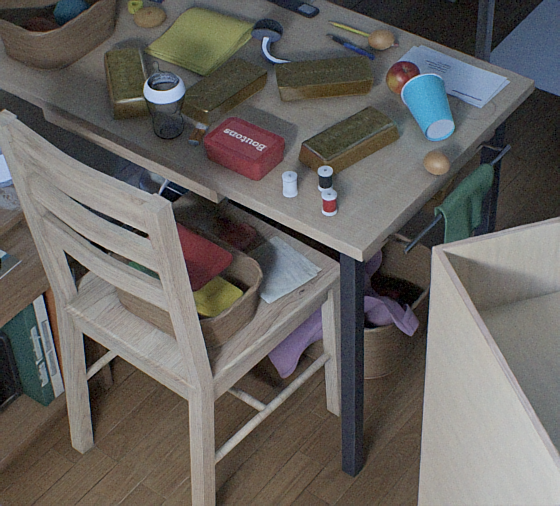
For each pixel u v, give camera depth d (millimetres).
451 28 4183
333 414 3085
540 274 2319
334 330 2876
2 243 2893
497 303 2338
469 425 2239
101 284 2771
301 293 2733
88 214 2389
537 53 3688
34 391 3029
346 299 2580
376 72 2792
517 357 2255
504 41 3734
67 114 2738
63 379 3051
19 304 2758
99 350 3066
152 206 2200
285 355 3106
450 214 2601
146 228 2257
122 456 3018
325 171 2502
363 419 3072
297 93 2710
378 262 3204
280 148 2556
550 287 2351
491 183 2696
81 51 2859
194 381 2546
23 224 2936
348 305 2588
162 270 2314
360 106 2711
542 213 3555
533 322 2312
